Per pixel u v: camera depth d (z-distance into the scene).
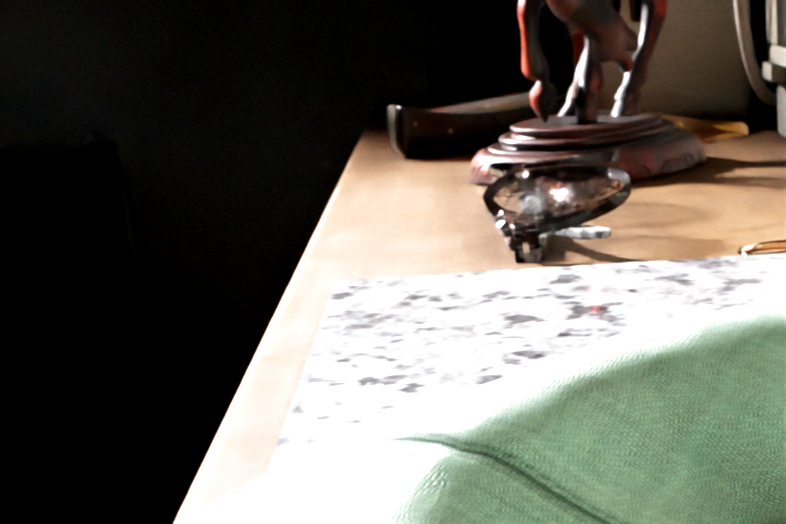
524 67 0.710
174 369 3.776
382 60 3.628
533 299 0.472
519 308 0.462
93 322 2.599
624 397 0.282
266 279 3.736
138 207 3.678
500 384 0.280
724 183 0.685
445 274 0.513
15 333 2.466
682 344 0.296
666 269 0.504
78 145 2.575
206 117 3.637
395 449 0.261
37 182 2.478
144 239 3.697
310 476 0.257
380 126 0.952
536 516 0.255
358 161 0.809
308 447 0.346
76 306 2.565
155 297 3.732
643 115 0.734
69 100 3.611
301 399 0.382
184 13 3.579
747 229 0.581
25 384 2.491
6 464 2.473
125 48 3.590
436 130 0.808
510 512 0.253
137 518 2.719
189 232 3.699
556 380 0.281
